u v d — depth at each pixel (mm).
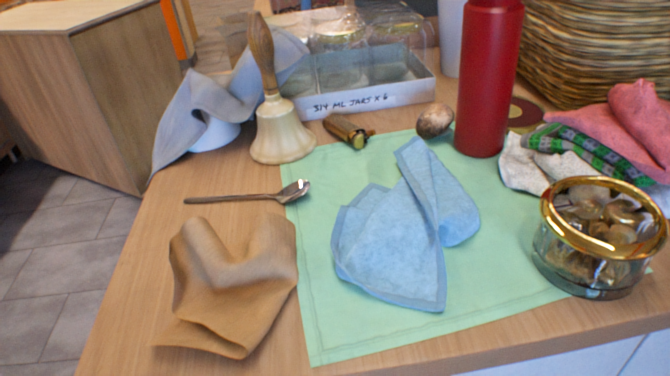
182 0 3686
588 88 466
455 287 305
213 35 4093
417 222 338
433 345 271
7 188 2153
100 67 1525
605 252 250
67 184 2110
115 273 355
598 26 415
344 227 357
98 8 1619
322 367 267
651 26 401
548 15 476
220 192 436
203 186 449
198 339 277
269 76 436
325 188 421
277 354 278
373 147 473
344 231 355
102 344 296
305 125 535
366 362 266
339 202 400
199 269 316
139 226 405
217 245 306
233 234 381
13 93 1913
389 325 286
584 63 447
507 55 362
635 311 270
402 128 503
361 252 327
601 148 333
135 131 1735
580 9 419
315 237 365
